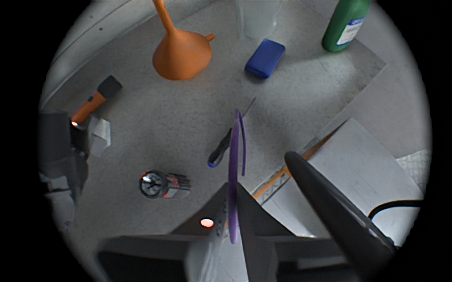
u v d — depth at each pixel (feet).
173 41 1.267
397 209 1.008
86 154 0.742
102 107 1.412
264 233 0.221
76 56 1.271
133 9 1.327
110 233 1.094
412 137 2.022
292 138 1.213
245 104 1.319
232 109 1.314
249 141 1.228
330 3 1.910
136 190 1.176
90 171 1.242
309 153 2.045
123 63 1.547
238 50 1.484
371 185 1.074
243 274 0.976
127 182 1.197
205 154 1.221
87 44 1.272
